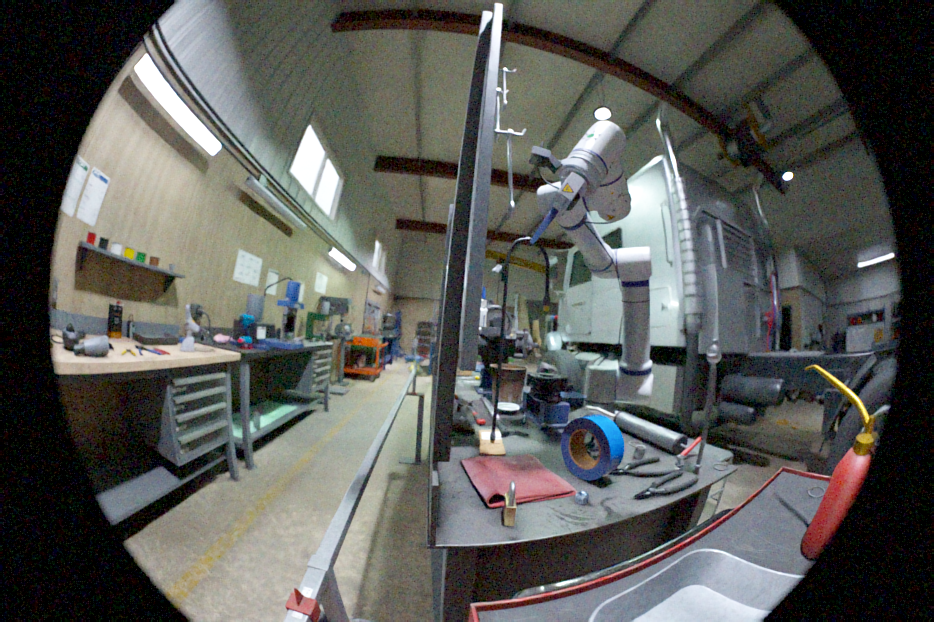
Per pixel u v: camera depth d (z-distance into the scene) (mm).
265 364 2514
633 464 473
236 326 1604
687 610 61
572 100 3846
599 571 199
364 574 774
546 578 360
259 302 1736
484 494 378
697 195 2222
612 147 499
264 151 1956
